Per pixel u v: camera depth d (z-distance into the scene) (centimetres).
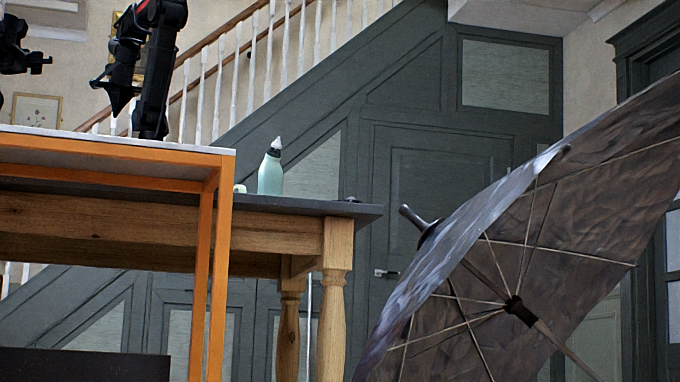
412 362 178.0
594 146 162.8
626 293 574.2
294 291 336.4
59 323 577.1
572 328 203.9
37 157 241.2
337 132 638.6
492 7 645.2
